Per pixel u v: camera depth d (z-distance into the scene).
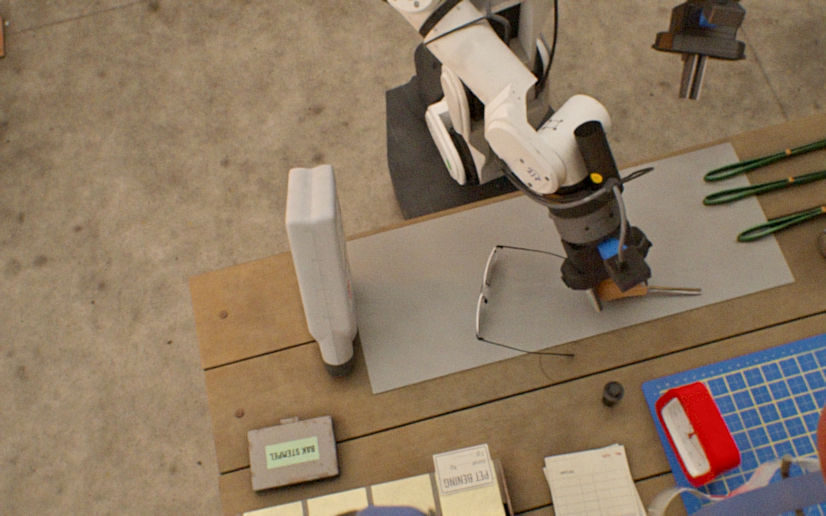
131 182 2.262
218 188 2.236
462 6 0.937
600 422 1.087
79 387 2.046
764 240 1.167
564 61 2.315
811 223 1.174
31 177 2.291
